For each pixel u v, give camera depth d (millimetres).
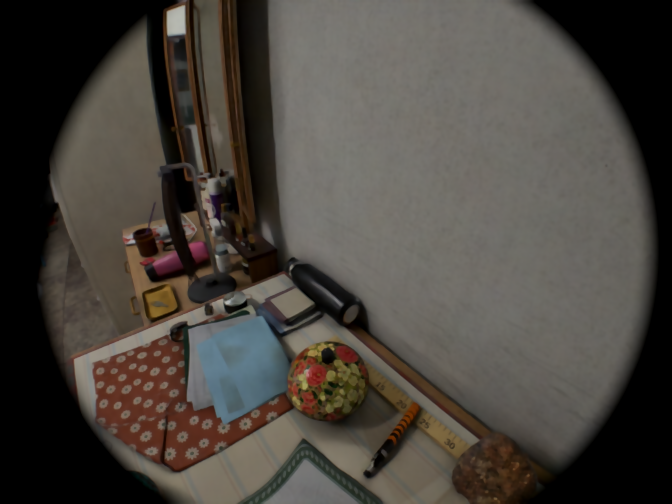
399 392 482
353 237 581
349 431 425
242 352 517
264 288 738
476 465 339
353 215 558
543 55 242
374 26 379
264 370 491
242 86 749
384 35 373
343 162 530
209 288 804
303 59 520
